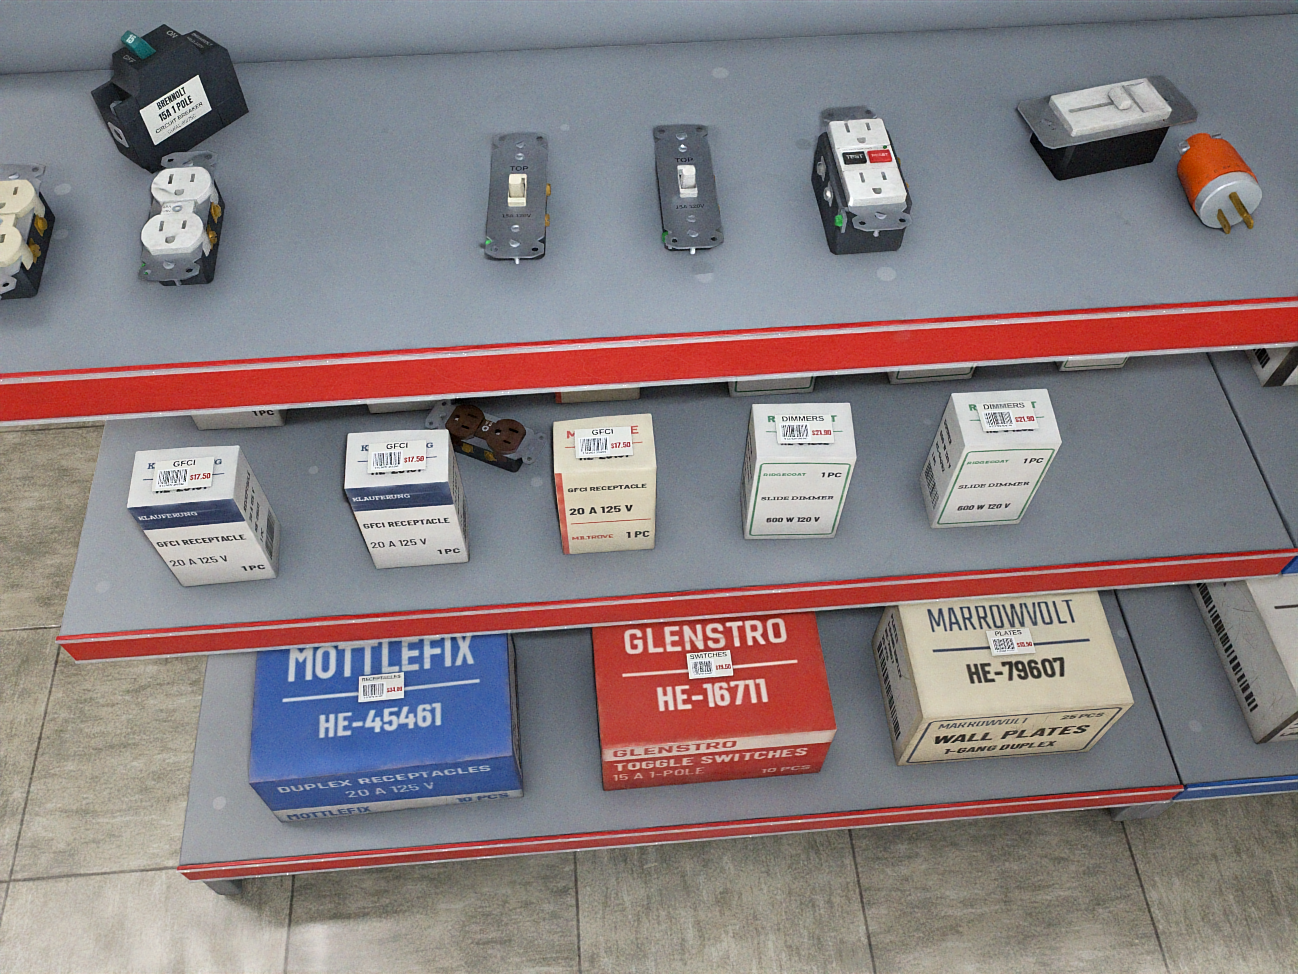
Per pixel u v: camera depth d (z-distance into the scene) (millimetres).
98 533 935
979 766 1155
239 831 1115
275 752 1037
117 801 1271
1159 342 678
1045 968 1181
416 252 679
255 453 979
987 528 942
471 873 1231
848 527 942
